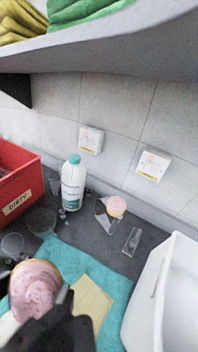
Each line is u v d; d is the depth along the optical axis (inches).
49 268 4.75
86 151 21.24
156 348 6.12
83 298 11.09
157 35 3.39
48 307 3.48
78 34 4.14
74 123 19.73
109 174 20.76
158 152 13.89
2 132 37.37
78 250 15.61
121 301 11.16
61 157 25.91
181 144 12.13
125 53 5.01
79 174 15.59
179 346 9.46
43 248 15.40
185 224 15.68
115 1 4.41
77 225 18.54
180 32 3.30
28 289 3.72
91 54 5.90
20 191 17.17
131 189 19.54
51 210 20.23
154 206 18.32
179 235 11.60
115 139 17.04
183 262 12.63
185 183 13.76
